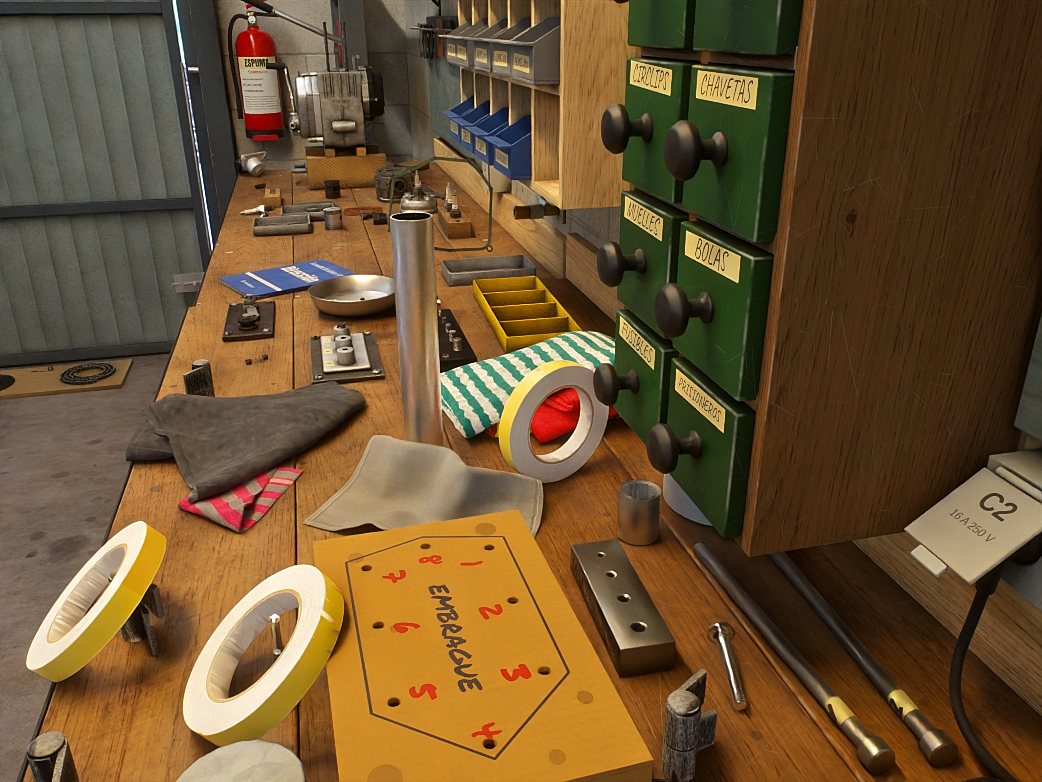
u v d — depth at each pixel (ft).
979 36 1.463
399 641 1.751
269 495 2.663
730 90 1.581
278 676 1.654
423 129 10.468
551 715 1.562
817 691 1.833
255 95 10.504
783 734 1.774
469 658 1.701
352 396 3.230
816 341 1.623
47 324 11.633
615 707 1.580
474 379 3.251
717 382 1.762
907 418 1.751
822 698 1.815
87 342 11.852
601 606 2.033
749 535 1.777
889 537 2.249
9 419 10.111
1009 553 1.576
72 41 10.445
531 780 1.429
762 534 1.775
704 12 1.654
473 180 7.334
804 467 1.734
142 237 11.503
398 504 2.614
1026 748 1.735
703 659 1.983
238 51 10.366
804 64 1.415
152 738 1.773
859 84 1.443
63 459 9.176
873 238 1.566
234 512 2.497
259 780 1.489
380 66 11.238
